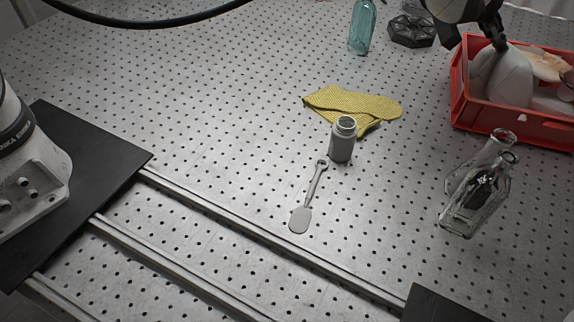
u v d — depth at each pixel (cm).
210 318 52.7
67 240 59.2
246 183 67.8
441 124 80.0
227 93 83.2
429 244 61.6
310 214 63.9
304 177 69.3
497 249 61.6
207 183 67.4
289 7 108.4
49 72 85.1
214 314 53.0
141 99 80.7
